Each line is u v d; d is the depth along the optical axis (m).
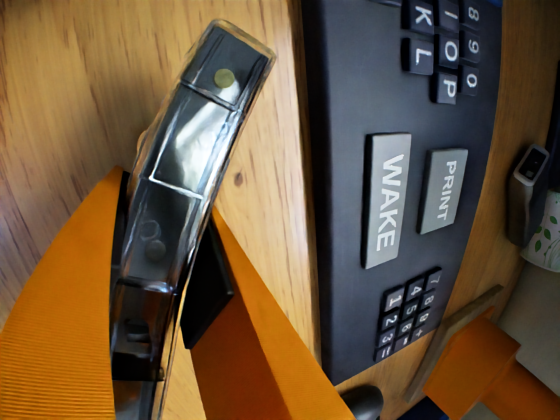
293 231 0.130
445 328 0.308
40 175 0.060
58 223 0.072
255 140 0.096
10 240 0.062
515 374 0.304
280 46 0.077
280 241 0.130
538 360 0.481
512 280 0.440
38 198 0.063
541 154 0.194
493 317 0.500
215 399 0.051
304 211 0.127
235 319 0.050
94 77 0.053
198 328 0.055
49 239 0.072
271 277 0.139
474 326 0.346
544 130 0.220
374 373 0.285
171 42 0.060
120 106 0.064
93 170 0.071
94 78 0.054
